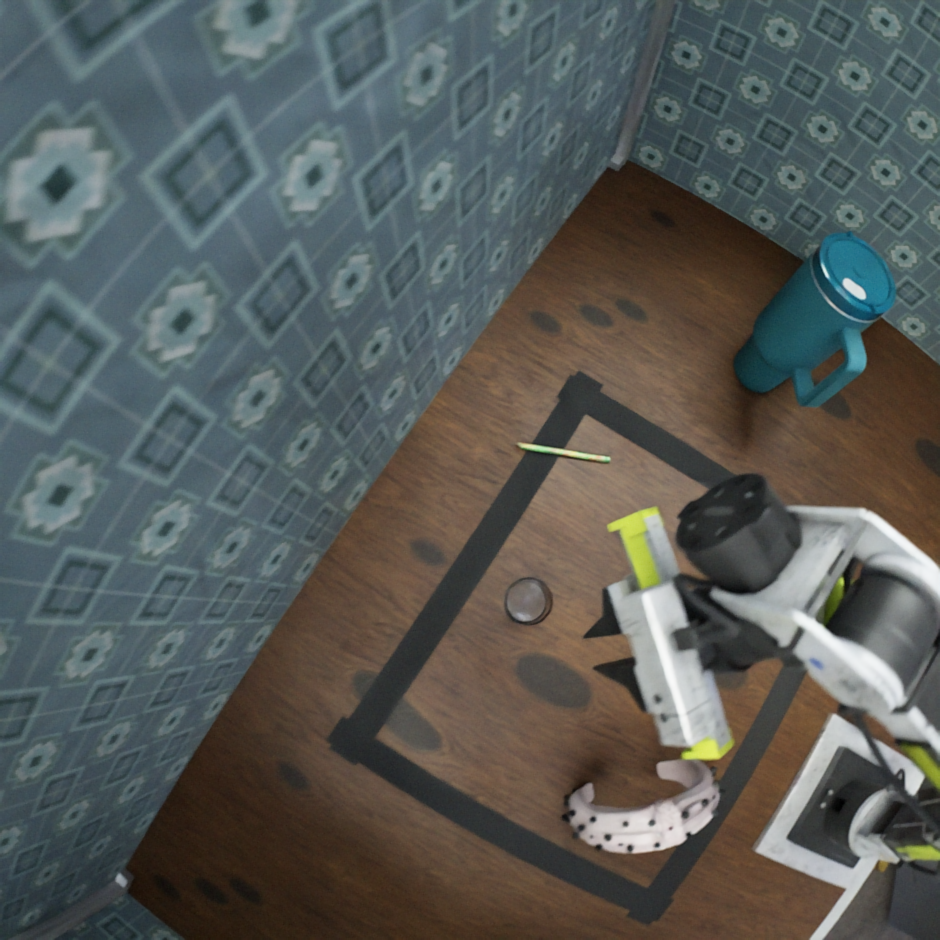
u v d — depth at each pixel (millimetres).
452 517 658
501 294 697
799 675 603
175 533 329
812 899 521
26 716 252
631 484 666
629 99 666
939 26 274
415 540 652
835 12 375
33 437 186
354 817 571
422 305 491
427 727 599
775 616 235
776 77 514
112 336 201
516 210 556
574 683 609
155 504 293
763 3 428
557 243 753
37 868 315
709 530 276
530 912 539
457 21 262
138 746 428
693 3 485
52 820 322
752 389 689
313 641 623
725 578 274
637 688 376
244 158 208
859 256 458
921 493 658
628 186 782
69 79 113
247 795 576
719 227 764
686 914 530
